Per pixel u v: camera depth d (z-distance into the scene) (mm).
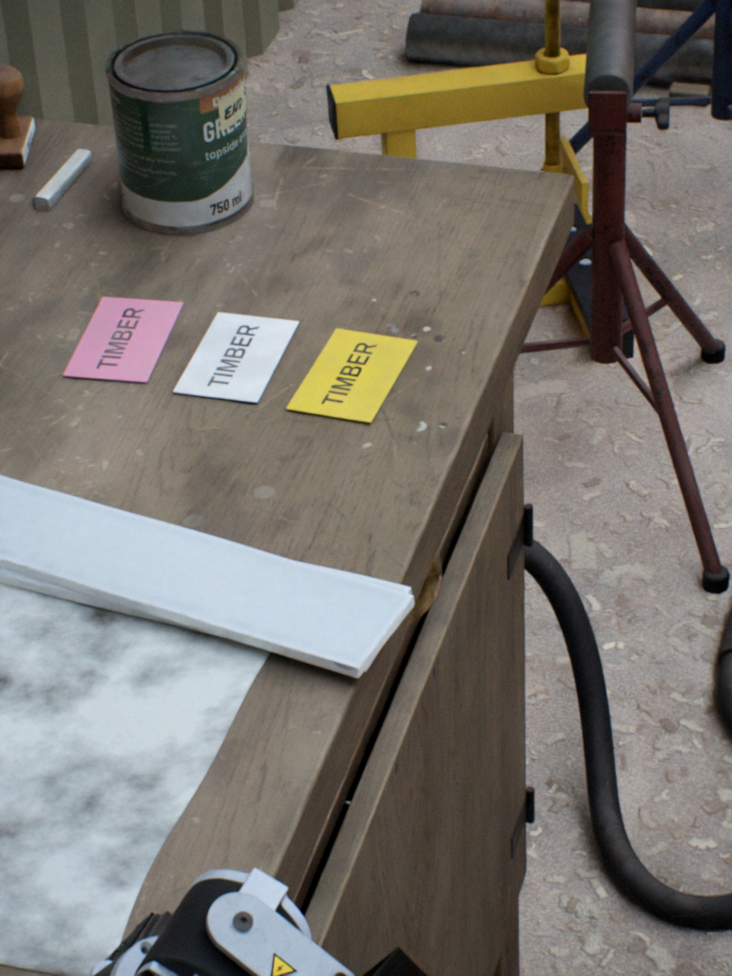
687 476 2827
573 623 2534
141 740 1389
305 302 1747
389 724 1663
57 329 1733
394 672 1706
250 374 1674
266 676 1429
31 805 1351
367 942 1630
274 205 1857
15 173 1912
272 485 1576
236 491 1573
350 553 1517
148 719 1403
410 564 1514
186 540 1507
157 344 1708
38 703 1417
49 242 1828
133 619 1474
